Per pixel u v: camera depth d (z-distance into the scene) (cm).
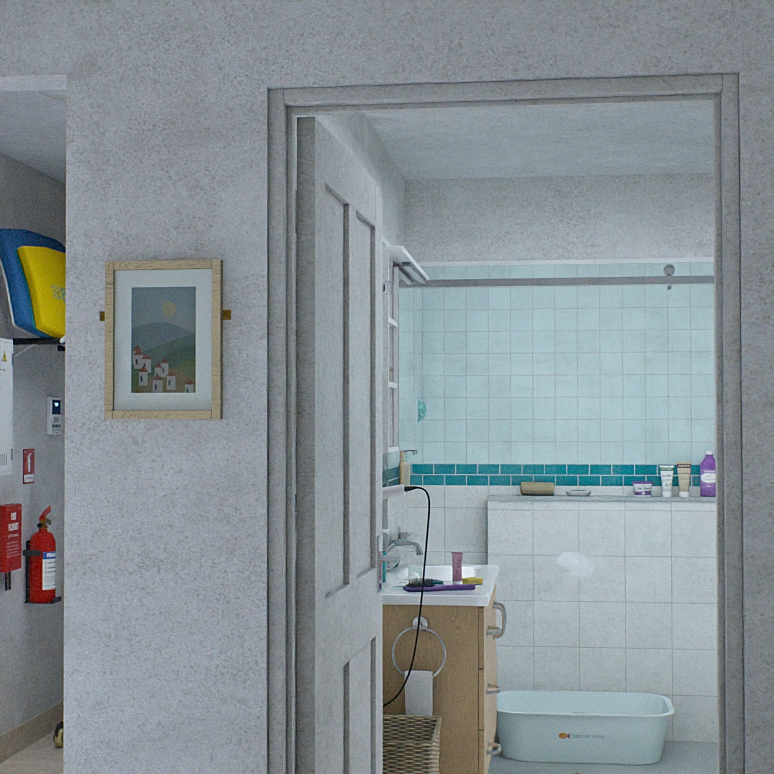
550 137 515.2
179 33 268.0
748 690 250.8
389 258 433.0
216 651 263.9
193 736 264.0
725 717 255.6
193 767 263.8
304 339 275.7
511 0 259.7
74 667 267.4
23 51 272.0
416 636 381.3
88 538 267.7
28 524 568.7
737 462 253.5
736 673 252.5
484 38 260.2
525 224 597.7
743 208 253.2
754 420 251.9
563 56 258.2
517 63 259.3
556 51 258.4
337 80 263.7
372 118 482.9
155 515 266.1
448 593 411.9
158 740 264.9
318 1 264.6
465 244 600.9
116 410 265.7
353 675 316.5
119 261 266.3
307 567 274.4
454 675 406.7
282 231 265.7
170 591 265.3
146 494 266.4
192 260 264.4
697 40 255.0
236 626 263.5
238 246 265.4
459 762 405.9
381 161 521.7
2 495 542.0
